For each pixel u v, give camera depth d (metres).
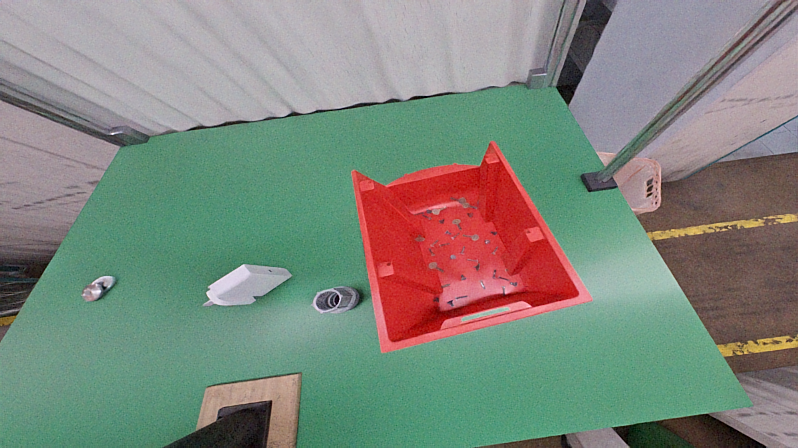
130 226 0.406
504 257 0.311
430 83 0.488
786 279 1.068
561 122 0.456
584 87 1.311
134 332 0.326
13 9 0.299
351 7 0.351
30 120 0.487
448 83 0.496
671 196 1.290
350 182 0.421
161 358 0.309
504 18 0.386
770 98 0.727
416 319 0.223
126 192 0.441
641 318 0.297
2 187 0.674
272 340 0.311
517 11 0.382
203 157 0.471
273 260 0.362
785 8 0.143
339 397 0.278
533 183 0.397
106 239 0.397
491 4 0.368
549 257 0.197
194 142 0.492
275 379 0.283
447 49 0.424
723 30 0.622
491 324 0.161
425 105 0.501
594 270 0.327
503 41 0.421
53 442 0.275
